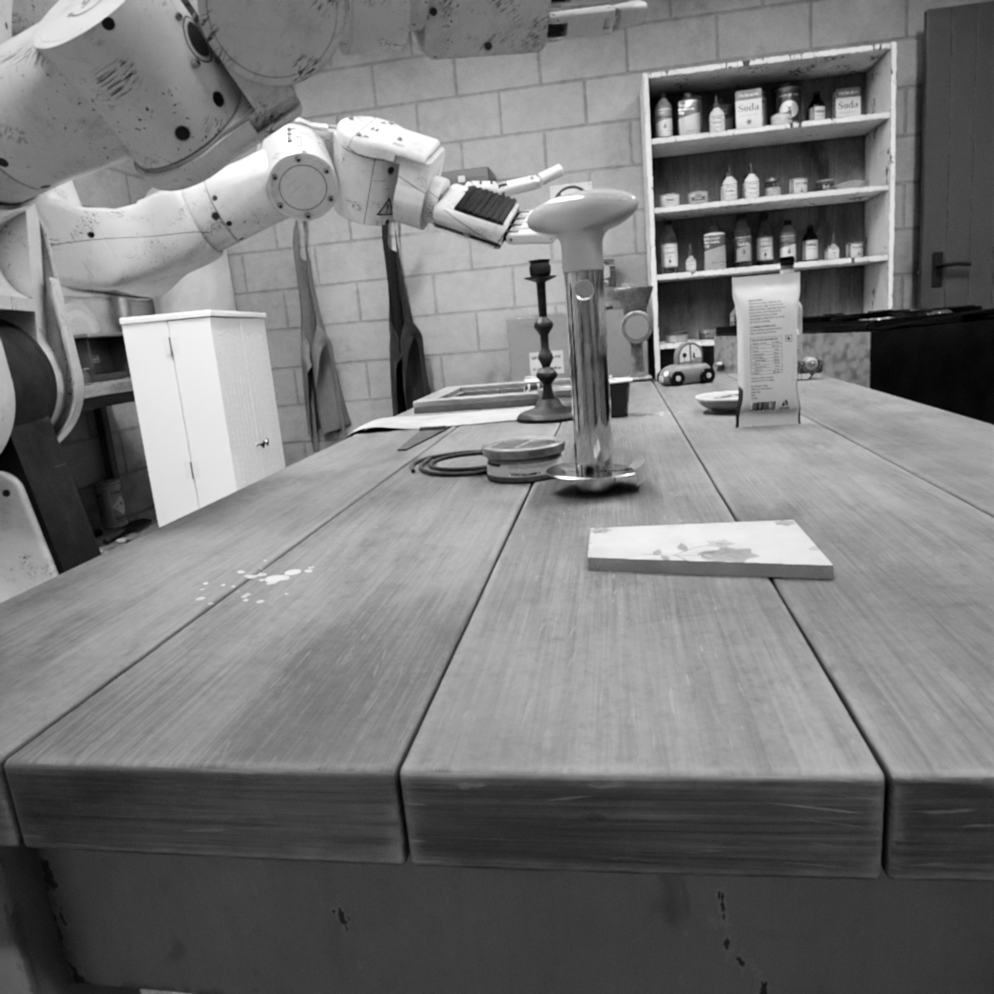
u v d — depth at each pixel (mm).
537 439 756
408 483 753
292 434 4072
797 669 305
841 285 3473
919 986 312
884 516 503
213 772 272
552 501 625
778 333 869
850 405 1019
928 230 3234
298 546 557
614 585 419
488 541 527
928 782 231
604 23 499
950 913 302
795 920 314
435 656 349
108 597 475
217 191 803
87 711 323
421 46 456
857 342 1608
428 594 432
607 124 3480
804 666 307
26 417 659
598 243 596
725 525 486
